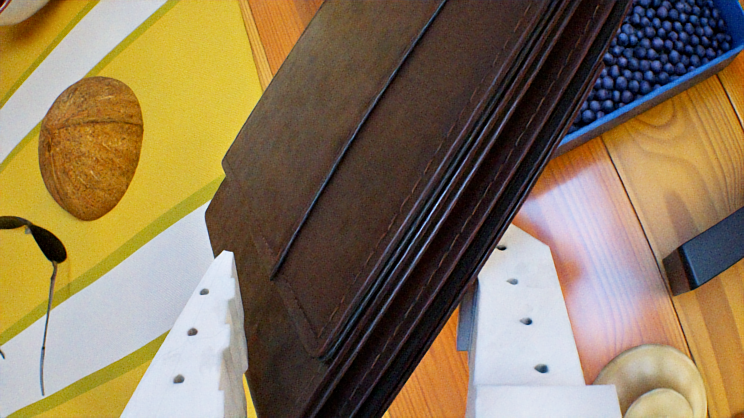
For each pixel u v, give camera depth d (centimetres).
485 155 8.8
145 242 44.7
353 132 11.3
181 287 42.7
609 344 31.4
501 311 9.0
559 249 33.3
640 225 31.7
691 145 31.0
